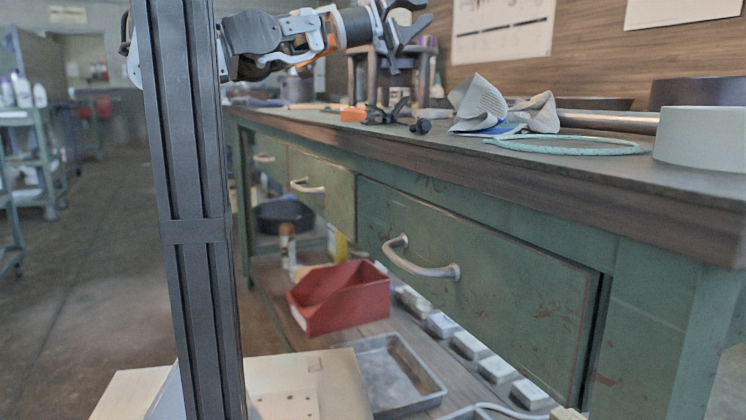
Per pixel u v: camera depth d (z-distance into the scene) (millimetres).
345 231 747
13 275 2180
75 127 6078
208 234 416
